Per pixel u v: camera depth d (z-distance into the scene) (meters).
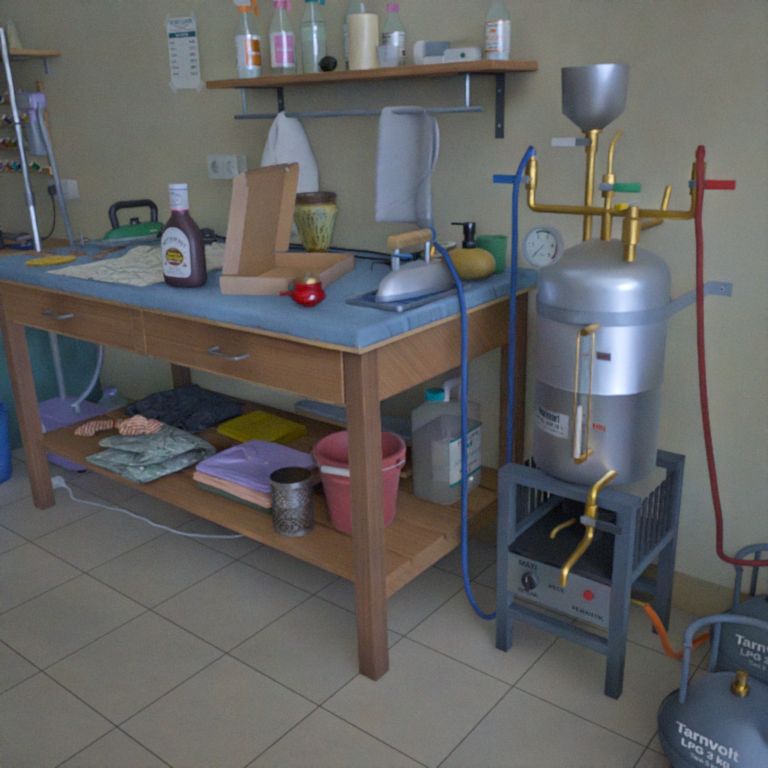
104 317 2.083
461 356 1.756
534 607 2.040
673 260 1.792
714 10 1.606
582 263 1.543
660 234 1.794
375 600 1.732
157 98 2.740
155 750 1.620
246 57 2.246
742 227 1.683
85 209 3.196
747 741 1.347
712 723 1.379
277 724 1.678
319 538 1.926
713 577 1.938
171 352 1.938
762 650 1.594
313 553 1.861
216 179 2.665
